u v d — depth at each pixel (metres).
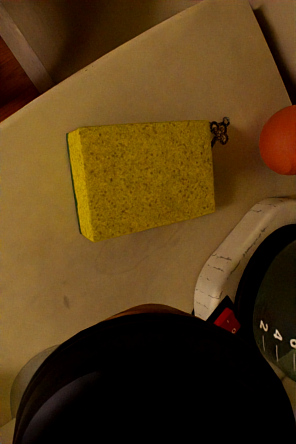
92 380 0.052
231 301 0.251
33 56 0.878
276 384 0.061
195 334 0.062
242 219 0.284
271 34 0.331
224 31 0.261
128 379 0.052
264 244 0.260
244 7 0.269
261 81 0.289
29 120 0.194
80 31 0.620
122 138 0.193
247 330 0.261
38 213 0.205
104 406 0.054
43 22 0.707
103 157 0.189
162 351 0.054
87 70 0.209
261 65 0.287
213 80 0.261
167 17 0.428
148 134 0.202
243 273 0.256
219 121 0.269
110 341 0.060
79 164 0.190
